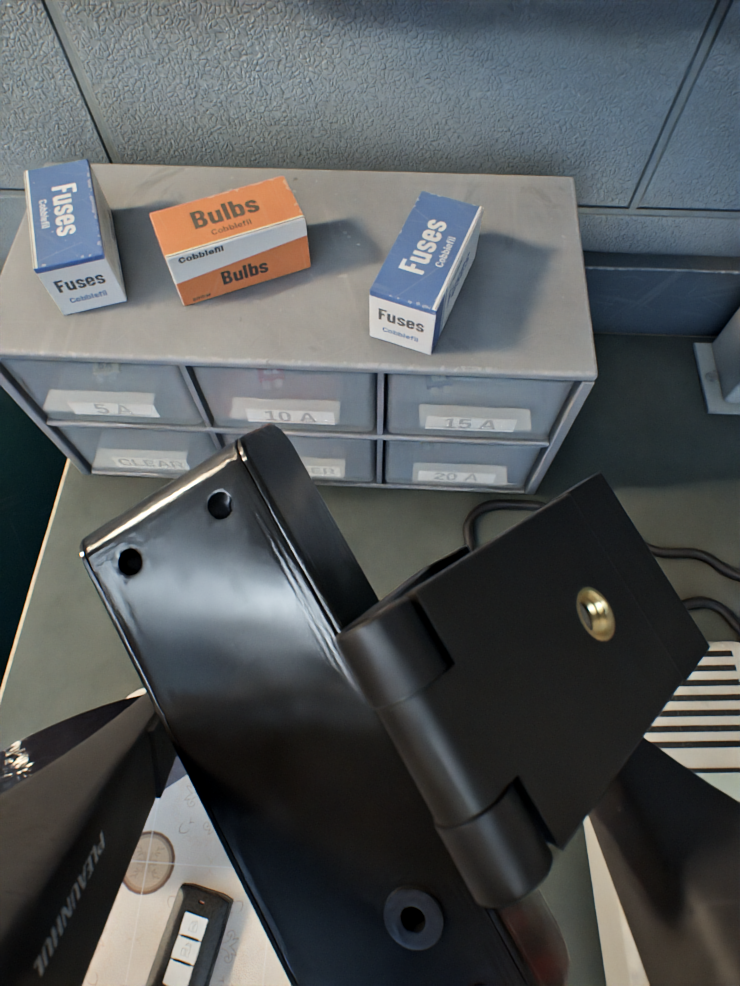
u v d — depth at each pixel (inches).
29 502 25.89
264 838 4.73
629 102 16.65
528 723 3.42
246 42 15.83
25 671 18.53
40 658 18.68
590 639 3.98
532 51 15.65
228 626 4.83
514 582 3.82
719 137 17.38
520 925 4.60
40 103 17.59
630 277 21.12
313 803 4.65
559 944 5.16
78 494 20.97
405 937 4.45
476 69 16.11
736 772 14.96
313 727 4.66
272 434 5.66
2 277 16.24
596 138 17.60
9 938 3.17
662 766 4.42
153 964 14.96
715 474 21.00
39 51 16.31
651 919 3.78
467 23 15.16
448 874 4.42
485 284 15.94
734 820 3.90
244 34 15.66
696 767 15.07
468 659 3.38
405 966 4.48
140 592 5.00
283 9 15.11
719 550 19.86
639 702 3.98
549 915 5.34
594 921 15.74
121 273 16.08
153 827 16.64
